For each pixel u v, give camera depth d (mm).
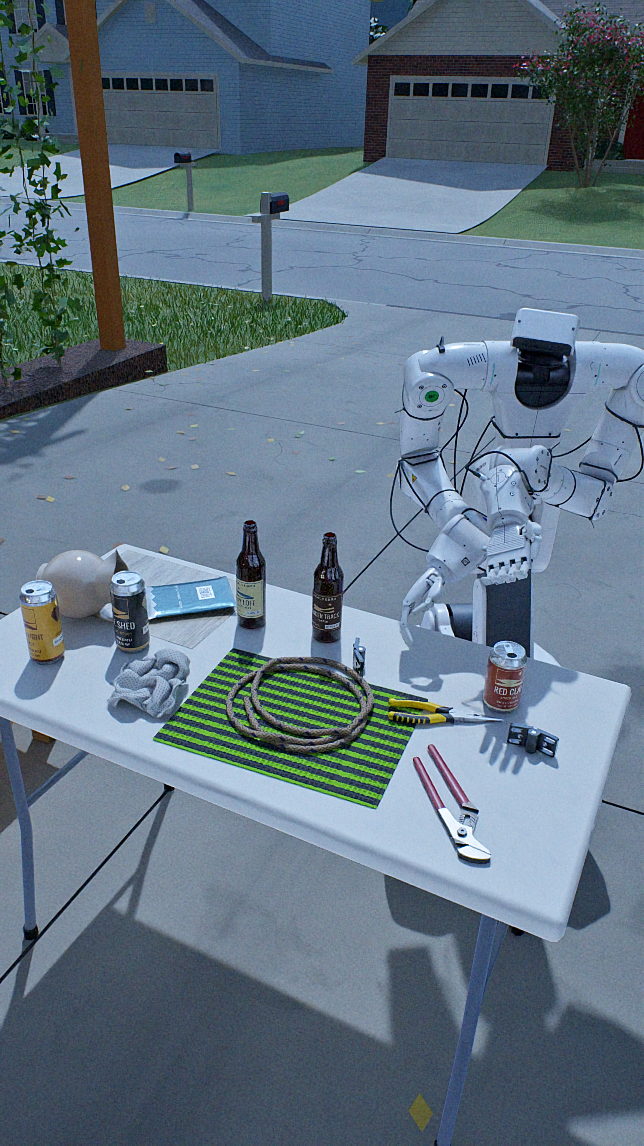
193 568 1922
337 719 1455
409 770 1351
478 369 1689
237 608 1696
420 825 1247
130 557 1960
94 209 6034
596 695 1540
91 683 1531
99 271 6250
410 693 1530
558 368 1734
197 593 1788
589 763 1377
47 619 1526
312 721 1448
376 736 1418
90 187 5968
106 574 1650
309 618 1747
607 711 1499
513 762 1374
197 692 1512
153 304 10003
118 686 1485
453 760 1374
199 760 1358
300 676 1563
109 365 6148
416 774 1343
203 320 9138
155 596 1778
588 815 1275
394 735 1422
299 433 5235
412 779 1333
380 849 1207
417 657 1632
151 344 6723
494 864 1186
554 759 1383
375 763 1359
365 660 1619
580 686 1563
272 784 1314
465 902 1160
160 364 6721
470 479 1928
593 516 1789
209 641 1662
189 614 1747
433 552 1623
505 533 1491
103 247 6143
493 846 1215
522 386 1726
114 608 1568
